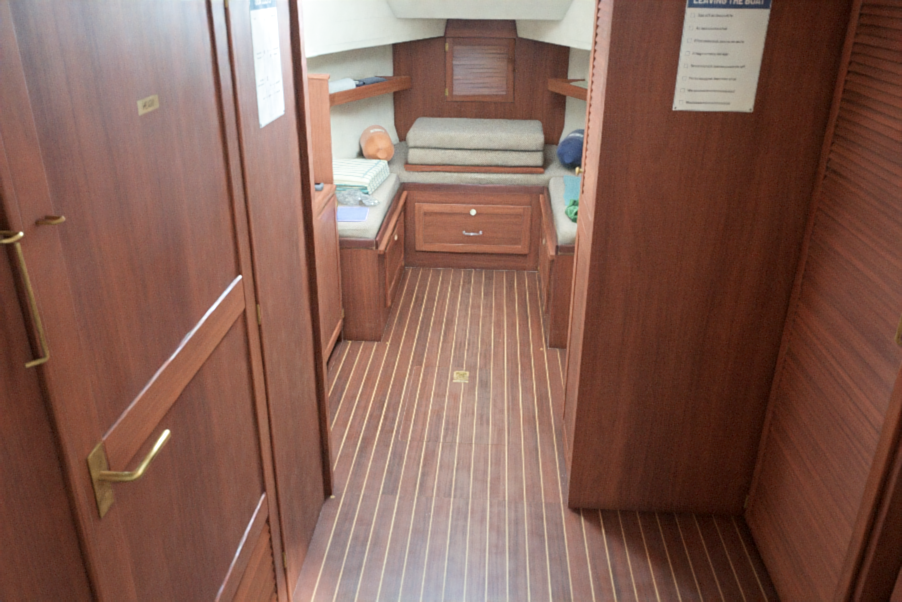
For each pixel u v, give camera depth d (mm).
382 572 2299
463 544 2412
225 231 1553
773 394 2263
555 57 4887
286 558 2075
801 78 1966
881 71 1707
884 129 1681
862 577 1733
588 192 2401
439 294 4233
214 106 1469
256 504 1828
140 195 1174
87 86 1012
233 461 1650
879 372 1662
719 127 2030
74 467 988
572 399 2650
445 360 3529
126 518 1164
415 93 5040
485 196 4390
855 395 1773
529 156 4331
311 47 3753
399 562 2337
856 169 1802
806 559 2011
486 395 3246
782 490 2181
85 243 1020
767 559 2268
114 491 1124
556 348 3644
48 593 959
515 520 2518
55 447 964
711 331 2277
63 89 956
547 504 2594
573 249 3432
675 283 2221
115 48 1083
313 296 2318
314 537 2436
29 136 879
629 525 2499
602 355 2334
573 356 2670
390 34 4349
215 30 1443
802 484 2040
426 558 2354
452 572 2301
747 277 2199
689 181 2095
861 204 1770
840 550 1823
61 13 947
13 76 846
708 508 2543
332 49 3923
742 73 1969
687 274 2207
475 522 2507
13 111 848
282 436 2037
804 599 2007
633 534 2460
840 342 1849
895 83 1633
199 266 1421
